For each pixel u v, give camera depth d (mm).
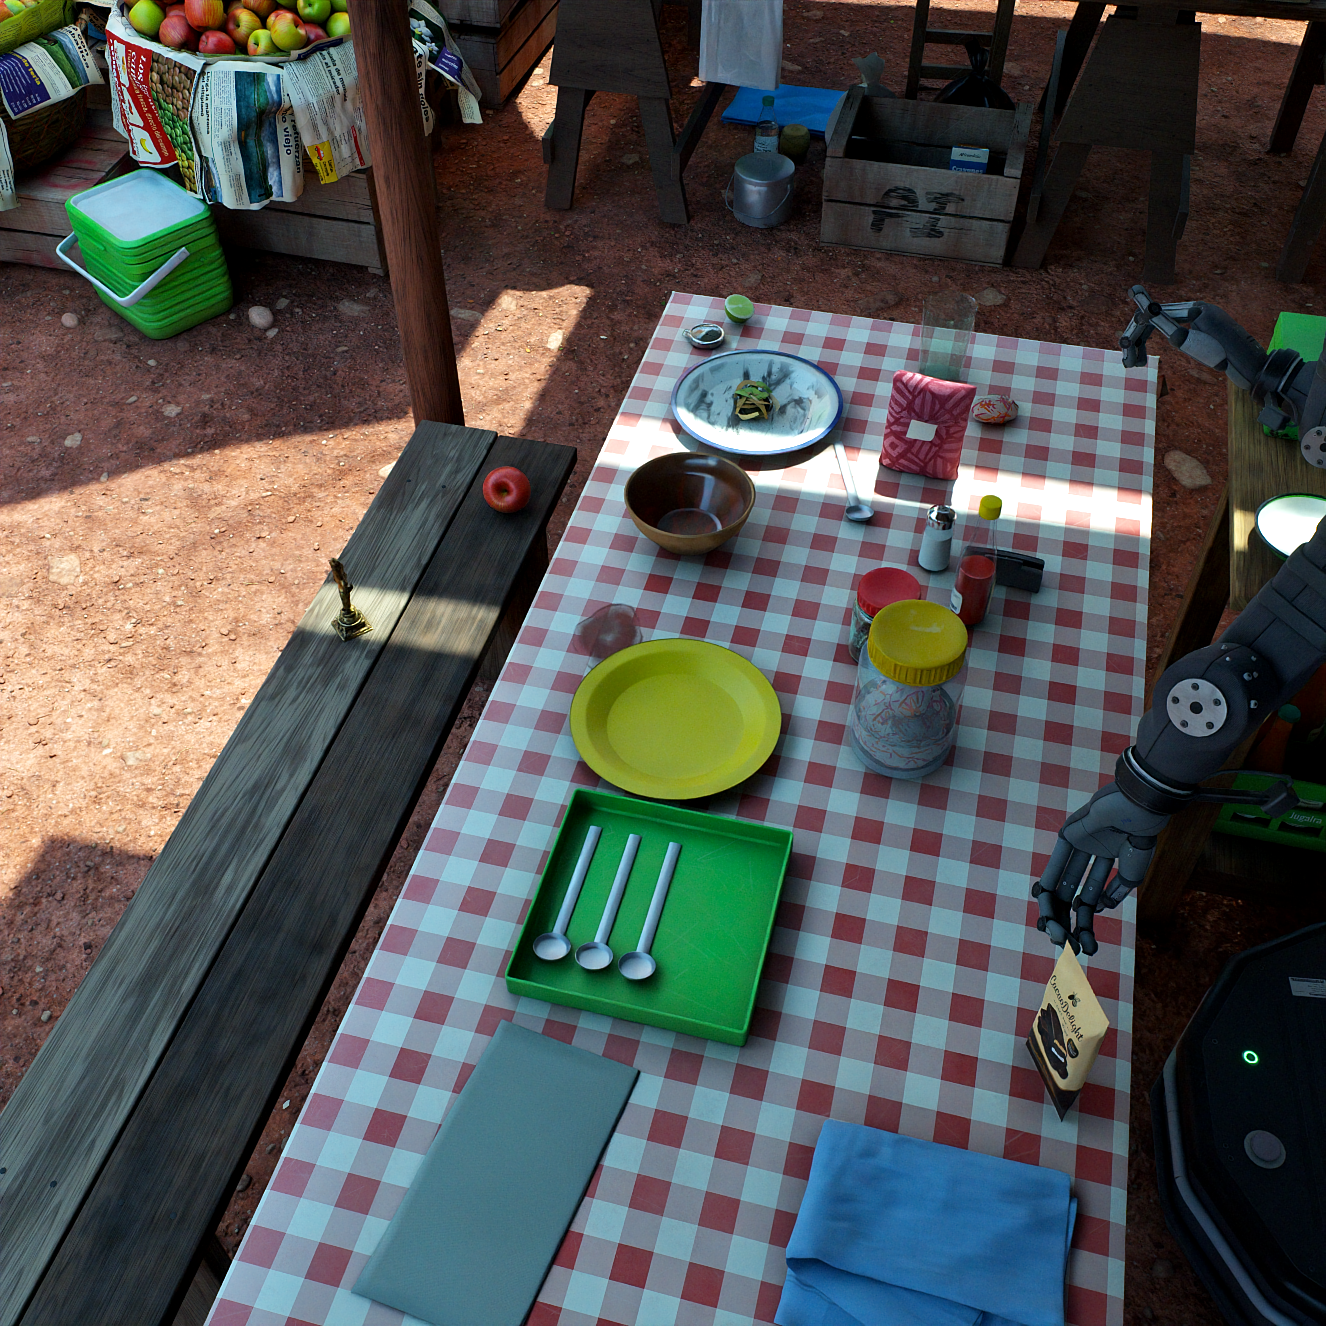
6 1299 1447
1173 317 1554
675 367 2006
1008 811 1473
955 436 1777
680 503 1788
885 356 2019
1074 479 1832
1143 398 1945
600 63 3405
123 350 3322
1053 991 1184
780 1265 1164
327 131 3132
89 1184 1527
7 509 2943
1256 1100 1774
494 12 3872
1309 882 2118
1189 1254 1808
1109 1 2955
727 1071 1280
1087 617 1663
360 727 1955
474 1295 1147
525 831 1462
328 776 1897
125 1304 1442
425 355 2378
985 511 1535
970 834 1454
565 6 3328
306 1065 2094
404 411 3157
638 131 4019
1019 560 1660
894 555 1739
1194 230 3630
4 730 2535
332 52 3081
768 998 1329
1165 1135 1907
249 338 3350
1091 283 3471
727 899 1398
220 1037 1640
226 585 2784
